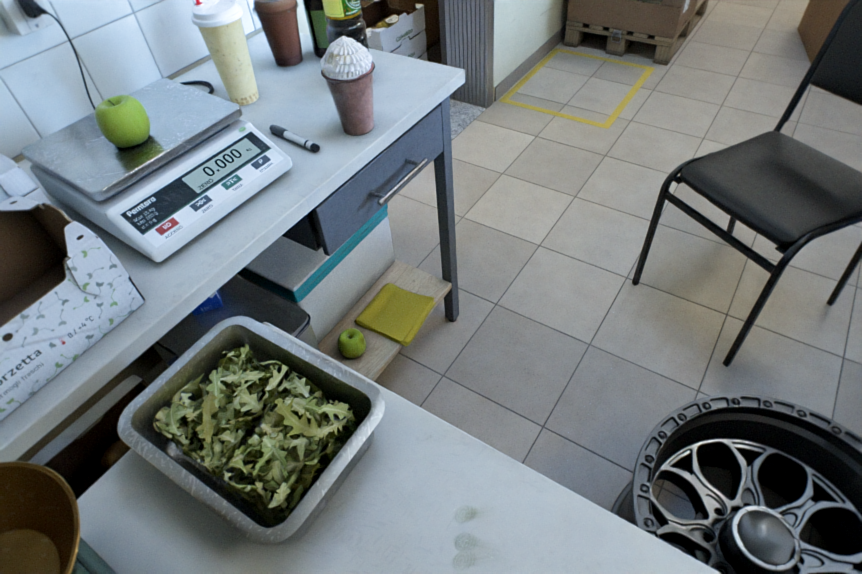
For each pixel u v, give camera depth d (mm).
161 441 650
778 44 2983
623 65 2932
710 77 2782
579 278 1883
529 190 2237
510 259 1970
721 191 1410
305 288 1365
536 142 2475
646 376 1597
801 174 1435
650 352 1654
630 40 3089
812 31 2856
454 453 629
